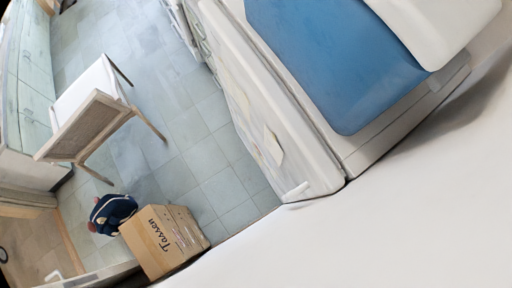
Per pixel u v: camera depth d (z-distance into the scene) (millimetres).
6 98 994
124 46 1984
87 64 1956
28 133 1187
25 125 1174
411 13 173
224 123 1820
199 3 583
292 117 512
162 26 2022
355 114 383
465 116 233
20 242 1550
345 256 153
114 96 1137
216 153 1773
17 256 1507
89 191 1701
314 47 367
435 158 202
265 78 530
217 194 1712
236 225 1668
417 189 170
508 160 82
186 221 1467
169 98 1864
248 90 635
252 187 1724
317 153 496
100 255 1590
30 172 1245
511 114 114
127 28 2032
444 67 269
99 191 1703
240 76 625
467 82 460
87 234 1623
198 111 1840
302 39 384
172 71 1915
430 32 168
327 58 354
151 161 1759
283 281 182
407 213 145
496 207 66
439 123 336
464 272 55
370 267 114
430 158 216
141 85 1892
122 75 1684
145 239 1070
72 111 1283
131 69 1928
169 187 1720
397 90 268
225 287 271
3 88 953
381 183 287
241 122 1134
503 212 59
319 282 139
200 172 1744
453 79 538
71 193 1692
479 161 115
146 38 1996
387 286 86
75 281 616
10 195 1068
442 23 168
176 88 1882
